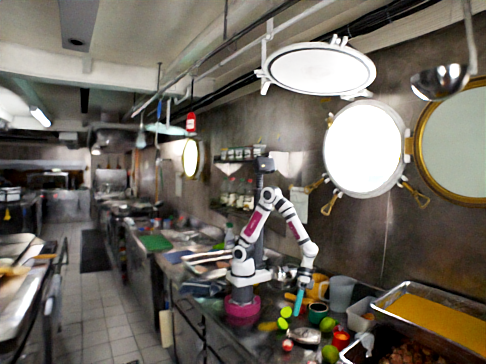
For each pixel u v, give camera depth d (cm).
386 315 73.0
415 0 77.8
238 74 209.1
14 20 127.6
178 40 161.6
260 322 104.1
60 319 111.3
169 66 202.5
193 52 153.2
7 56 149.2
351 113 125.9
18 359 98.6
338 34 105.6
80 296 267.4
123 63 193.6
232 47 174.1
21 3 114.3
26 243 182.8
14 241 180.0
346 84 104.0
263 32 151.4
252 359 82.5
